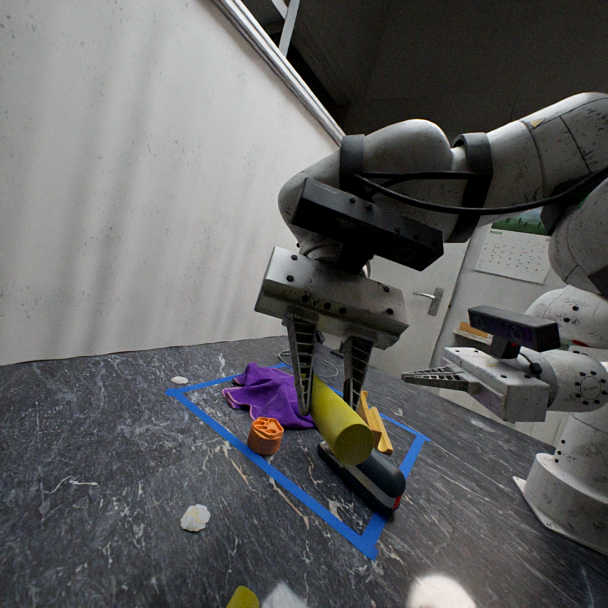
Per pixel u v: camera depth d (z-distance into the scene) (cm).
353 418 16.2
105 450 37.7
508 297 148.1
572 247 20.0
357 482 42.2
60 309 54.1
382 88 192.2
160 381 57.9
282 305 24.2
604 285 18.4
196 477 37.4
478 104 149.0
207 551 29.0
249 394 58.8
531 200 24.2
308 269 25.7
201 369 68.0
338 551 32.8
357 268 25.6
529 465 65.6
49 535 26.6
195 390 58.2
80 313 56.9
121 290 61.9
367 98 197.6
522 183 23.3
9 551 24.7
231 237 82.3
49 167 47.3
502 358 36.6
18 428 37.4
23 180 45.2
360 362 23.1
